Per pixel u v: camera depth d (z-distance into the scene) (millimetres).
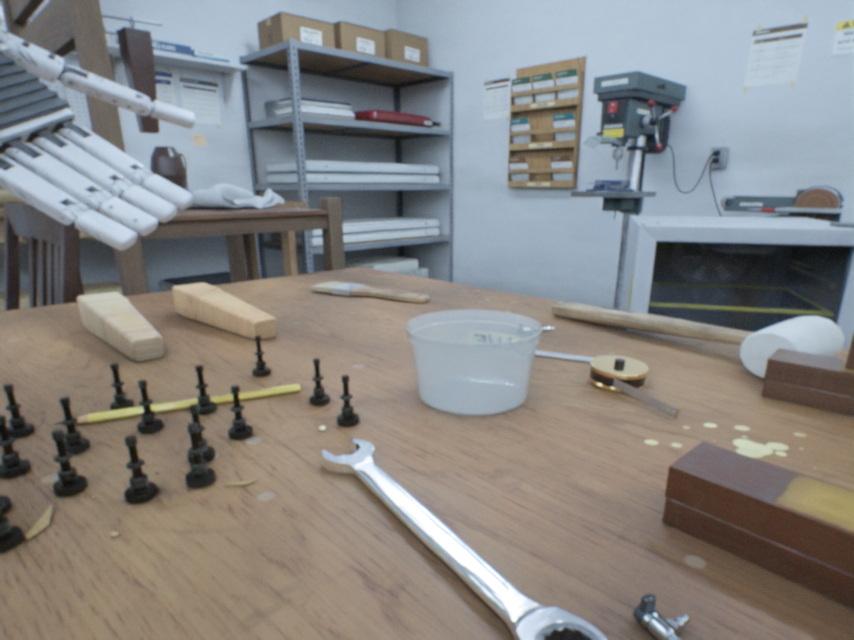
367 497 306
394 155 4249
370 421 404
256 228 1102
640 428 393
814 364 427
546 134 3304
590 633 200
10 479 325
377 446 366
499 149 3584
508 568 249
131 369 519
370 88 3966
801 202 2207
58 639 210
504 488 315
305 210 1171
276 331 627
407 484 319
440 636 211
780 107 2437
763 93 2471
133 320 584
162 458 350
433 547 254
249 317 615
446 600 230
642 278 1290
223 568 249
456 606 226
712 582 240
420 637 211
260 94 3415
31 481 322
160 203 342
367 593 234
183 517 287
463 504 299
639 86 2371
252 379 492
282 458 350
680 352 572
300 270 3885
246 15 3255
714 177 2693
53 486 307
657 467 338
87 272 2965
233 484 315
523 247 3617
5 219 1207
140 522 283
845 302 1189
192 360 546
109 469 336
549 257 3488
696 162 2737
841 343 511
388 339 621
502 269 3787
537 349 582
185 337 628
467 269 4025
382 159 4177
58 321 702
